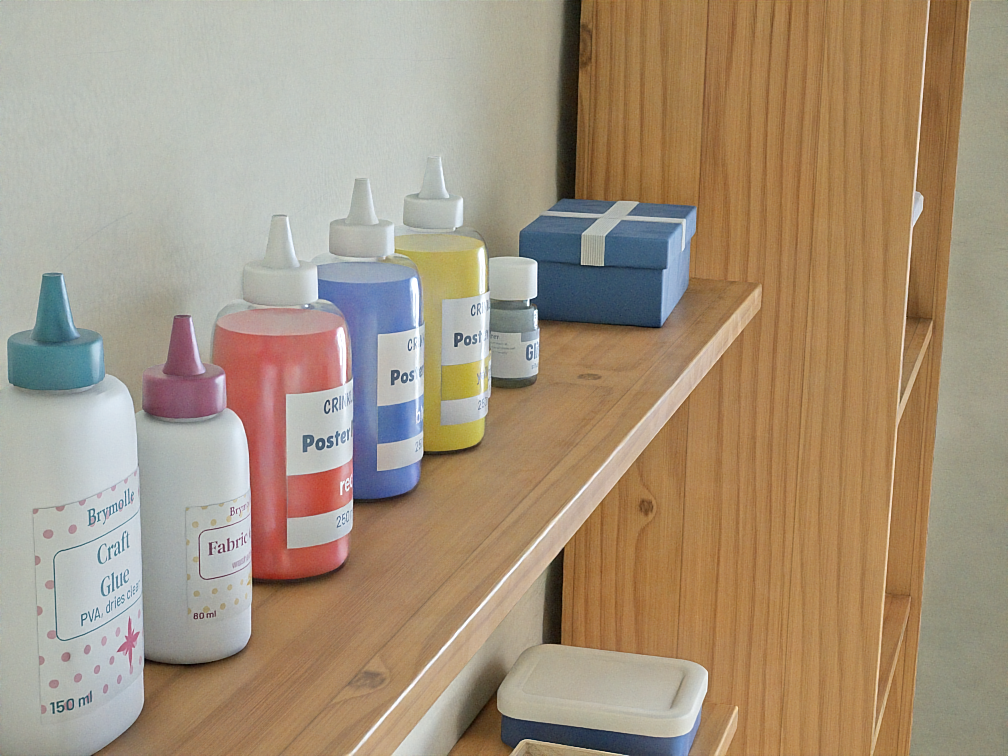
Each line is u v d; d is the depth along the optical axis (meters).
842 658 1.573
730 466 1.562
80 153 0.801
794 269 1.509
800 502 1.552
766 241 1.511
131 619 0.630
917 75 1.448
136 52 0.840
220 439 0.677
